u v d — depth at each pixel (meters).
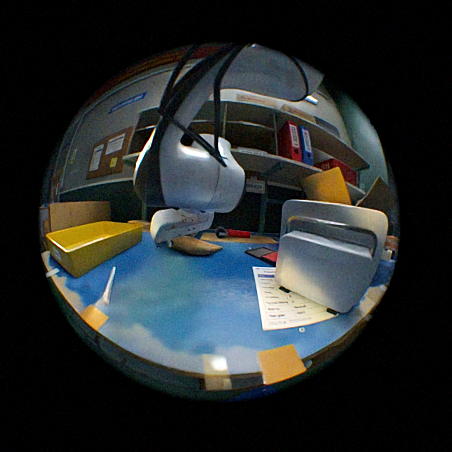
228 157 0.188
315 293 0.148
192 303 0.173
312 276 0.157
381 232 0.069
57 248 0.100
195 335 0.110
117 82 0.559
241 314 0.154
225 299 0.191
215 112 0.098
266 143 0.620
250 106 0.479
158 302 0.159
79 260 0.133
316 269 0.152
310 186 0.390
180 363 0.064
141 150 0.611
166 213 0.298
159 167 0.123
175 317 0.136
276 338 0.100
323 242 0.148
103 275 0.174
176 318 0.135
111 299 0.125
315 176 0.332
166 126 0.097
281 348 0.081
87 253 0.161
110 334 0.064
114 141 0.762
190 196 0.160
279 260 0.217
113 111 0.702
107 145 0.765
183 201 0.164
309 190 0.410
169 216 0.294
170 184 0.139
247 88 0.086
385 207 0.145
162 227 0.273
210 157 0.161
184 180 0.144
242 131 0.553
